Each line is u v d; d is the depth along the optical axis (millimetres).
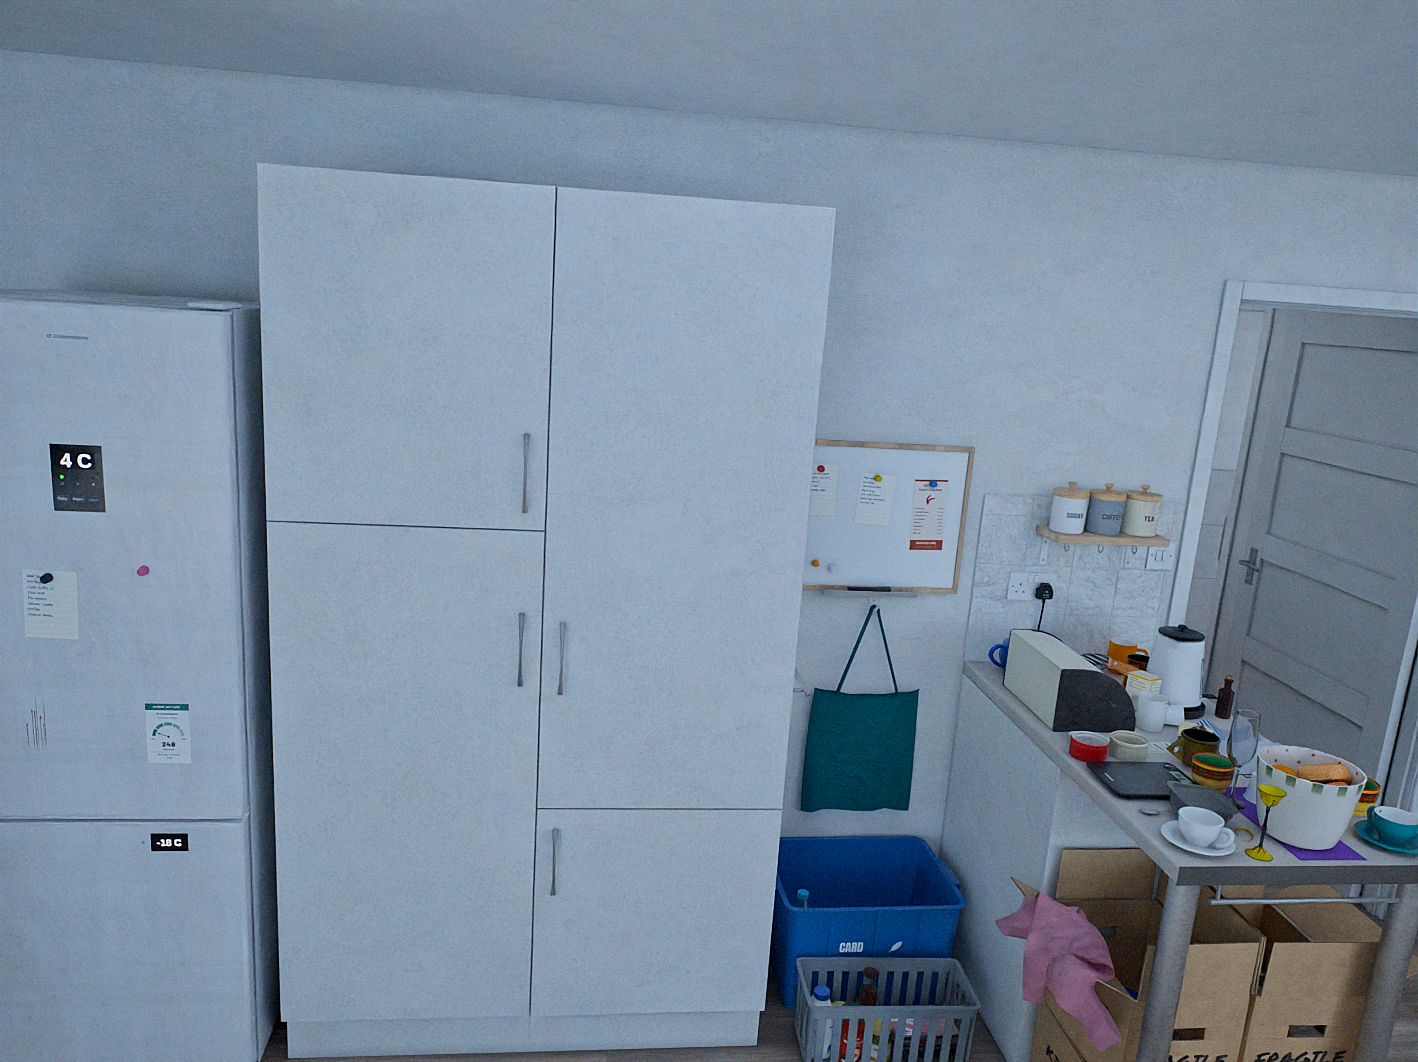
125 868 2395
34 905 2390
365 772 2474
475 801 2524
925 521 3118
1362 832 2258
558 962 2650
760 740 2576
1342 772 2168
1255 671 4328
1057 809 2627
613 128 2775
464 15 1922
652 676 2504
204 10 2018
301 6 1936
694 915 2666
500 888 2584
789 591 2496
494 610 2421
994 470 3120
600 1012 2698
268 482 2295
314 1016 2604
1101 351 3075
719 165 2828
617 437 2363
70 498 2194
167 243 2711
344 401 2274
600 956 2661
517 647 2448
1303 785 2143
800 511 2453
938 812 3363
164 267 2723
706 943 2688
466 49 2208
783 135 2830
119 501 2208
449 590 2398
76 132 2627
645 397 2350
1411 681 3575
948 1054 2781
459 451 2328
